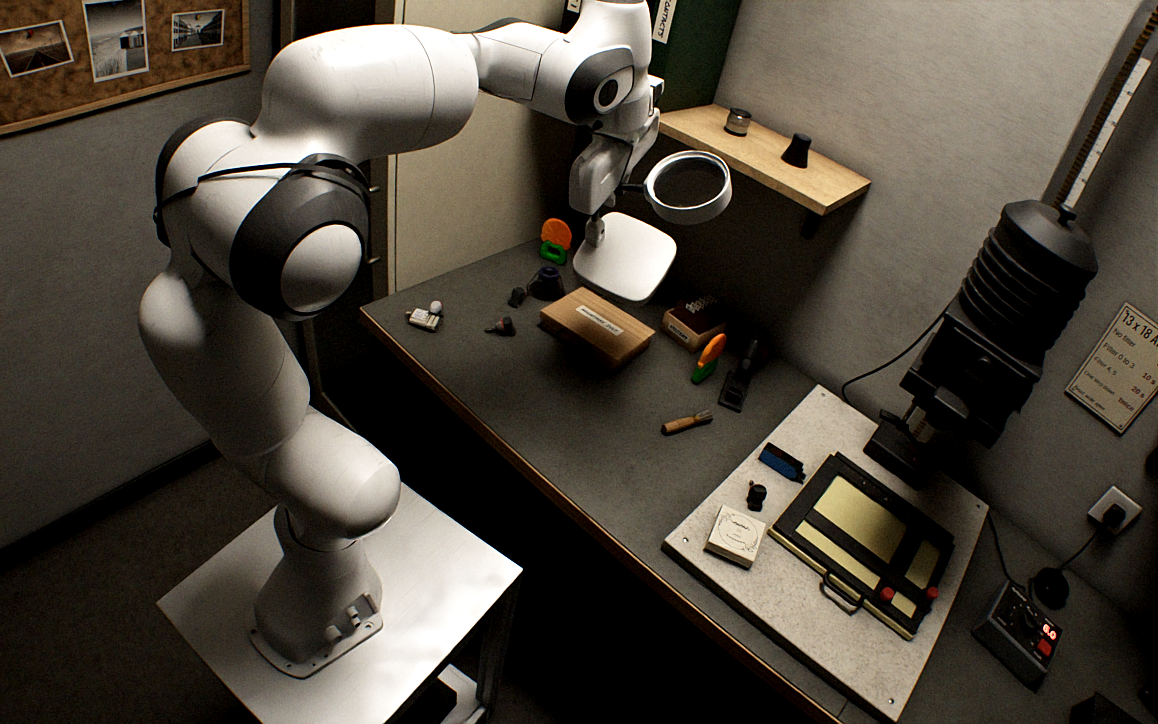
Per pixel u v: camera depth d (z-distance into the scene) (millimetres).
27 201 1036
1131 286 791
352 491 591
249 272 364
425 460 1363
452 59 459
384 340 1223
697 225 1395
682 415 1181
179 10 1074
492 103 1239
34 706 1157
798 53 1063
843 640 836
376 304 1265
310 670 763
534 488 1079
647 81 731
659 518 991
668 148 1361
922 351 797
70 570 1454
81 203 1147
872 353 1217
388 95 418
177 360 406
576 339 1244
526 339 1266
